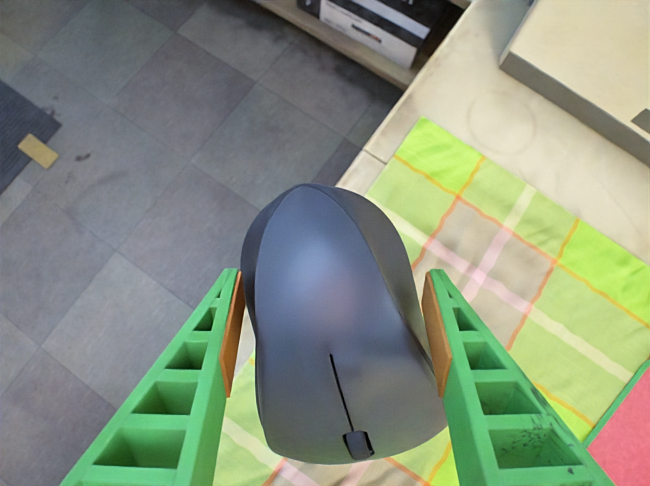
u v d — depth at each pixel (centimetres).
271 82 146.2
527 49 39.4
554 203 40.2
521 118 42.3
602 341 37.3
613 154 41.8
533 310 37.7
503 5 45.5
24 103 141.2
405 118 41.8
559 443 10.1
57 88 143.1
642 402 36.0
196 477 9.7
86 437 118.1
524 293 38.0
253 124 142.3
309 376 13.2
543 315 37.6
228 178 137.6
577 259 39.0
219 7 152.8
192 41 149.0
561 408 35.8
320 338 12.8
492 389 11.5
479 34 44.4
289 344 13.0
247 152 139.9
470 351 12.6
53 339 124.0
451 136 41.4
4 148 137.0
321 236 13.1
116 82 144.3
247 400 35.1
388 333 13.0
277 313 13.0
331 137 142.2
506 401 11.7
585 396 36.1
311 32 138.3
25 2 151.2
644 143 39.4
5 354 122.4
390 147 41.0
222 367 12.3
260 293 13.2
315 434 14.6
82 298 127.2
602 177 41.1
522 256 38.8
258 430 34.6
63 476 115.3
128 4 152.0
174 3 152.6
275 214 13.9
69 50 146.8
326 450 15.3
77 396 120.6
